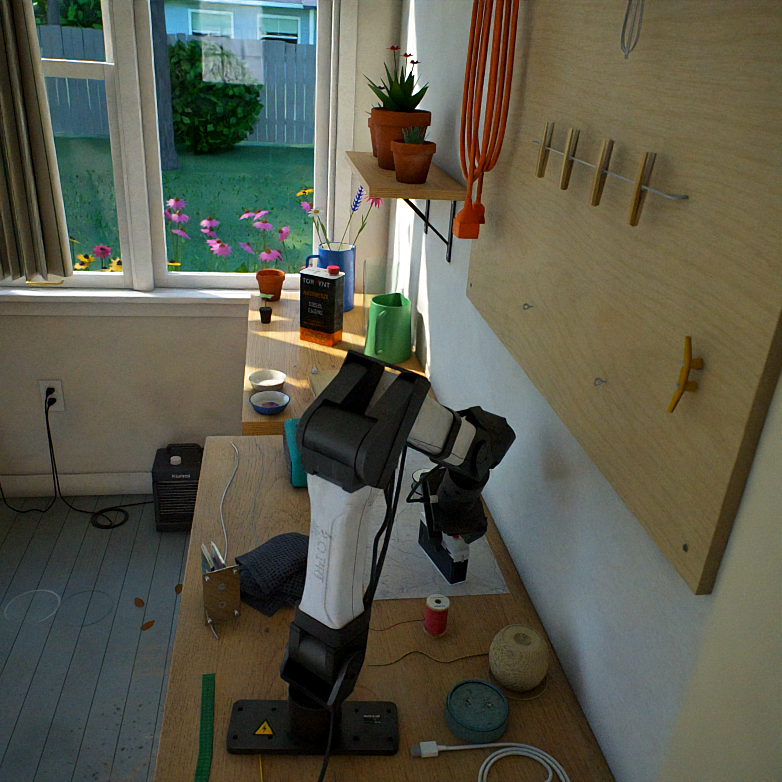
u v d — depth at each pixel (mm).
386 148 1591
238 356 2559
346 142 2297
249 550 1190
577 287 909
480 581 1155
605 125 830
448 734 895
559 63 960
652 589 767
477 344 1407
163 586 2279
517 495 1185
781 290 547
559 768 858
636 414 765
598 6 846
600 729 892
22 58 2046
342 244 2266
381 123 1562
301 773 835
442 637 1041
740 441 596
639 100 754
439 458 891
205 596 1009
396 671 980
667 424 706
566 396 946
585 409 889
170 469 2426
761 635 141
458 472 990
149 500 2689
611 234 818
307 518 1280
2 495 2503
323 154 2362
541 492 1080
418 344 1965
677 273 686
